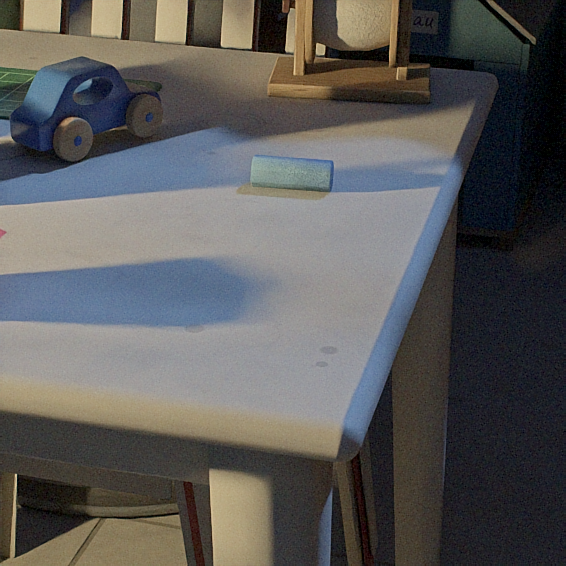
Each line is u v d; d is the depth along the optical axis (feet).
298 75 4.354
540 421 7.383
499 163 9.090
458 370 7.864
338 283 3.111
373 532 5.645
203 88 4.351
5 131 3.954
